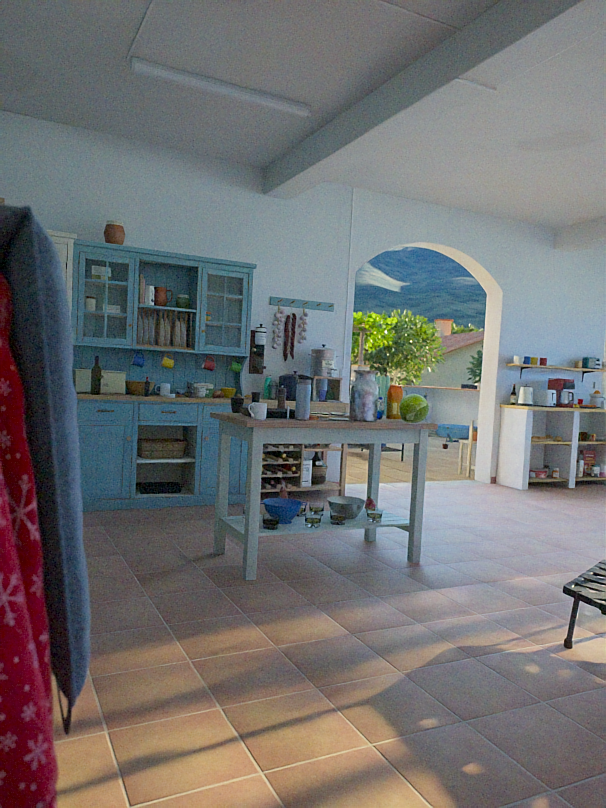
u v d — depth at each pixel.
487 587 3.462
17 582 0.804
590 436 7.308
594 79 3.777
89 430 4.694
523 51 3.041
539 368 7.314
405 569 3.704
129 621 2.748
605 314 7.736
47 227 4.898
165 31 3.480
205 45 3.601
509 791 1.748
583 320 7.576
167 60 3.800
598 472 7.352
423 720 2.077
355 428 3.603
